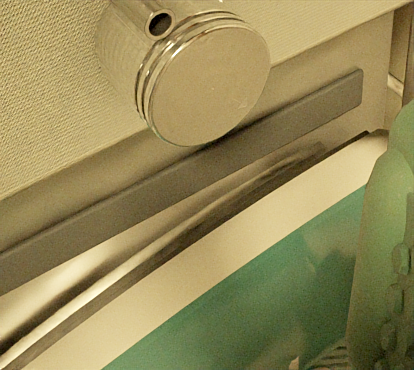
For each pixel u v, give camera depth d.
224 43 0.247
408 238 0.075
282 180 0.386
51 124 0.272
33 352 0.346
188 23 0.242
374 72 0.402
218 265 0.356
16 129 0.263
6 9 0.236
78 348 0.340
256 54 0.258
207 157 0.355
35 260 0.325
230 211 0.375
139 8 0.229
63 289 0.351
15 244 0.318
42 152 0.276
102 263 0.358
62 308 0.350
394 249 0.077
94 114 0.281
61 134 0.277
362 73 0.390
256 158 0.377
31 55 0.251
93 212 0.330
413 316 0.072
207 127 0.264
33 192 0.309
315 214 0.369
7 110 0.257
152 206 0.351
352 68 0.389
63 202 0.322
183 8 0.247
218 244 0.362
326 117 0.392
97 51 0.262
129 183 0.339
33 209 0.313
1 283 0.320
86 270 0.354
